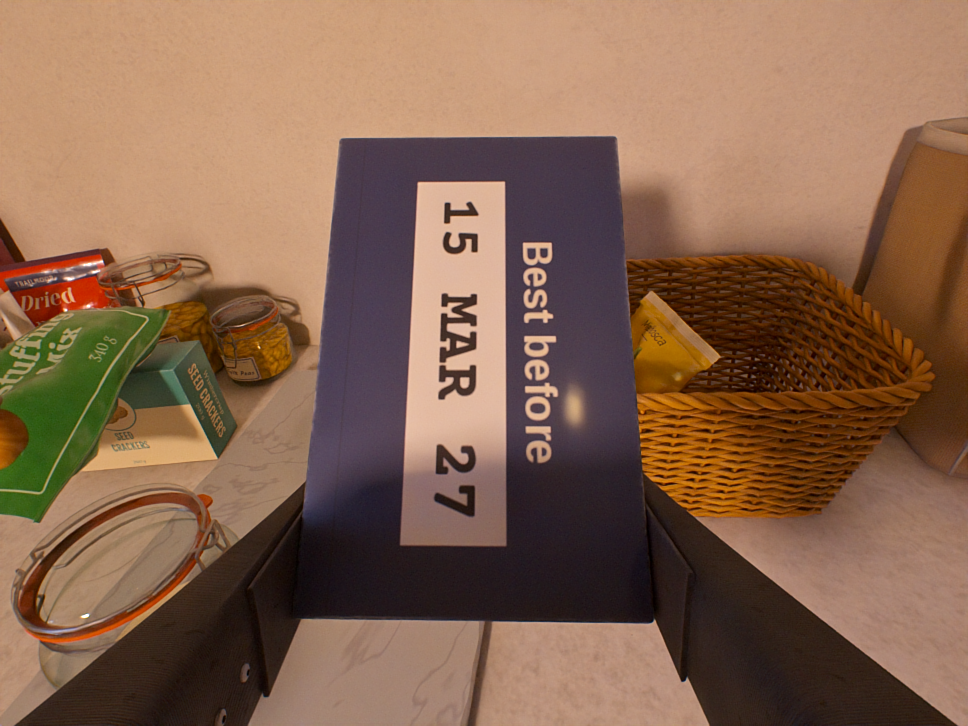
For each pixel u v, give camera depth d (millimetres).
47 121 636
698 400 335
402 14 520
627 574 98
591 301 114
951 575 374
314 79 565
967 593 362
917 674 321
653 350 435
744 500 416
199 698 67
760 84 508
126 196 676
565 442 105
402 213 121
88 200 688
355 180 124
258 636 84
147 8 551
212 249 701
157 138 628
